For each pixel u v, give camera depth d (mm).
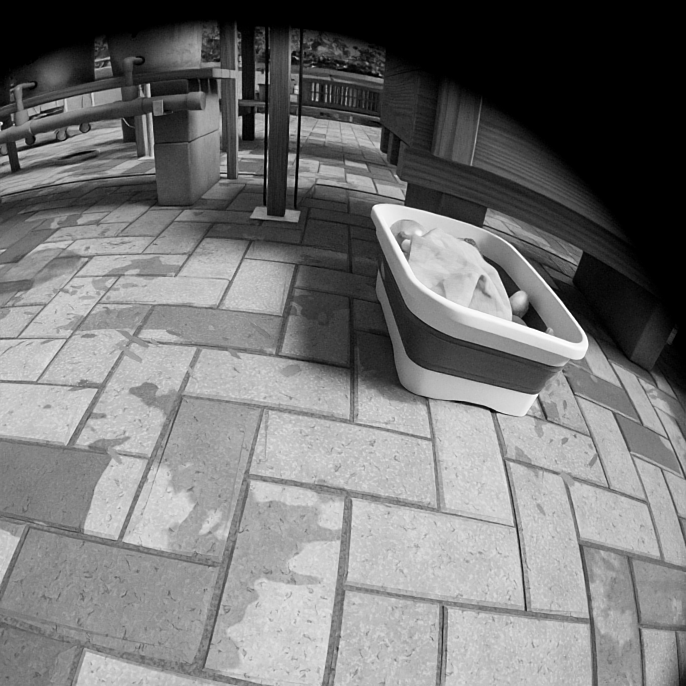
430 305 415
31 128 745
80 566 428
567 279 926
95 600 409
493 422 540
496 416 545
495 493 470
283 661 376
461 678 355
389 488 474
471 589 404
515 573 410
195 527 451
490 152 435
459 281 451
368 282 740
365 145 1977
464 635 378
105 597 411
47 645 384
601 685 327
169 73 653
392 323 595
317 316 661
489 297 474
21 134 758
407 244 559
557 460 500
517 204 535
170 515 459
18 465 501
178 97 677
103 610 404
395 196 1167
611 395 599
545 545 427
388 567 423
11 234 1002
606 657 344
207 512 461
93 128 2998
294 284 726
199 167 961
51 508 465
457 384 522
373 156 1698
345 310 675
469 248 549
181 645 386
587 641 357
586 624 368
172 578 422
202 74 651
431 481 479
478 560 422
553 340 382
